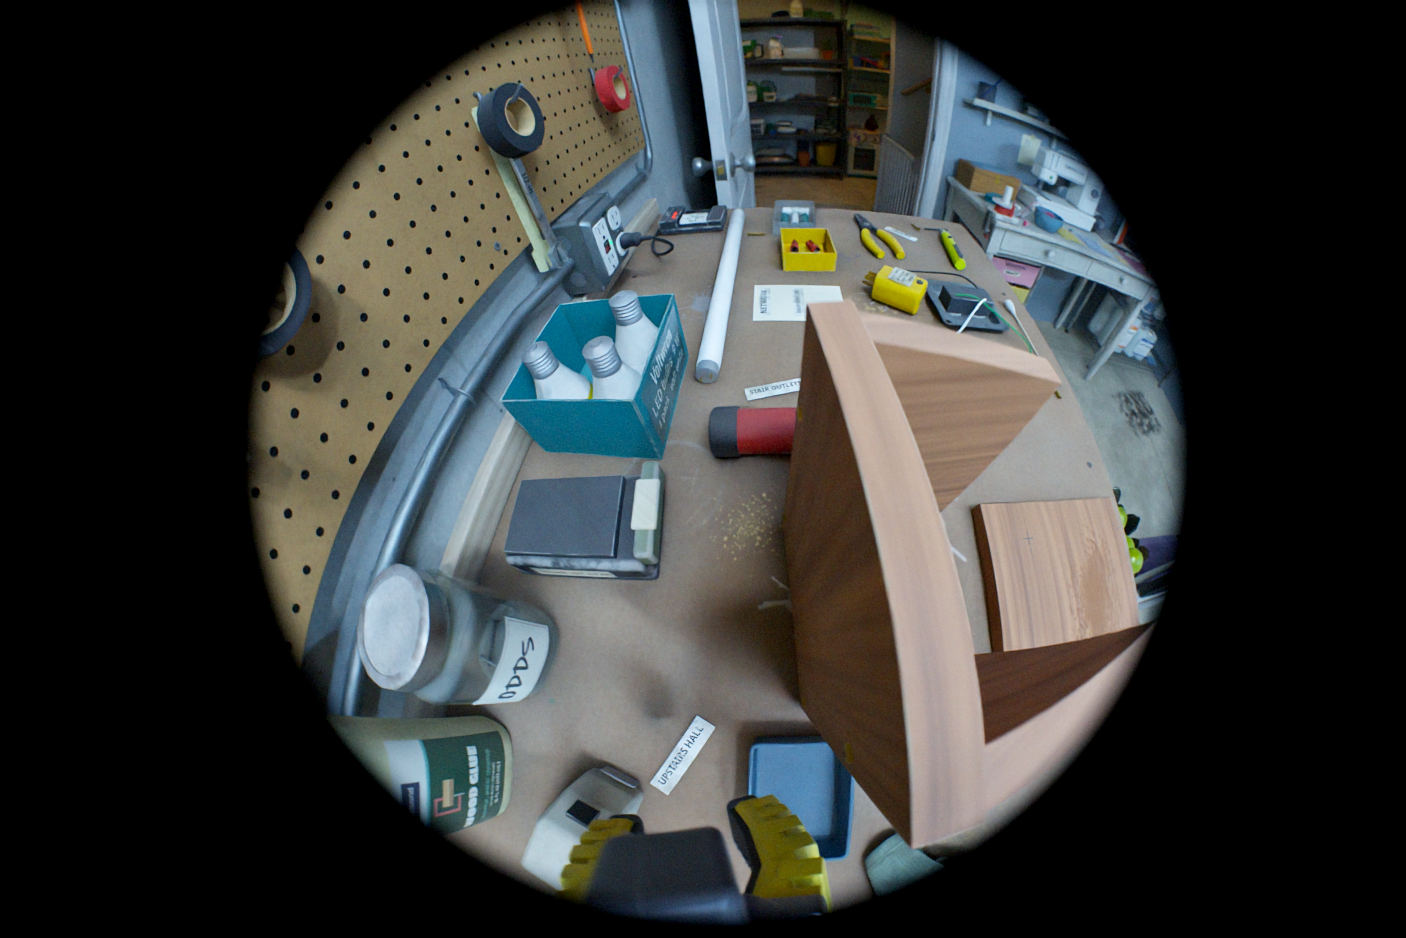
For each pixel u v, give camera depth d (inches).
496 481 11.74
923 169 46.39
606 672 8.92
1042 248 35.04
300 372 4.40
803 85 95.91
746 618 9.41
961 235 20.00
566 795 5.59
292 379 4.21
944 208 50.44
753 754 6.58
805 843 2.51
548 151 11.28
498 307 11.89
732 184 30.80
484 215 9.15
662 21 18.94
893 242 18.49
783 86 97.75
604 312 13.50
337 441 5.60
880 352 4.10
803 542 6.52
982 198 38.84
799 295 16.78
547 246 12.91
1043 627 7.10
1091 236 33.89
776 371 14.18
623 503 10.22
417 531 8.91
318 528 5.00
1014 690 2.77
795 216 21.07
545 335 12.67
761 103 95.46
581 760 7.51
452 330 9.00
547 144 11.07
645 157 22.40
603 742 7.80
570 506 9.97
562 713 8.29
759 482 11.64
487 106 6.43
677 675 8.74
